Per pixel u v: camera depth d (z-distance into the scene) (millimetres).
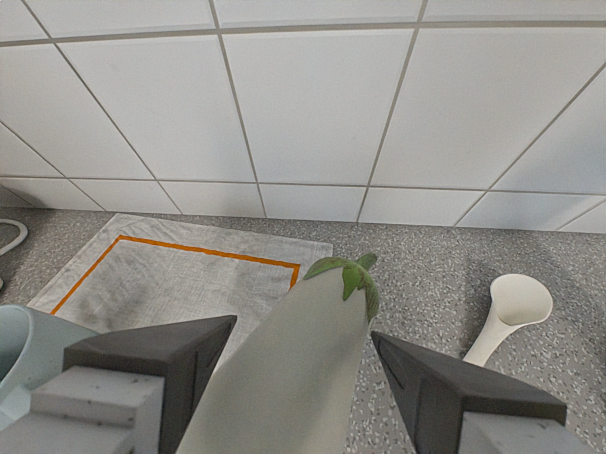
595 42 128
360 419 167
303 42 143
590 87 147
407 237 278
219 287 242
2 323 149
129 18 139
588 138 175
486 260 252
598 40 127
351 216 288
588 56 133
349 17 130
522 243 266
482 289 230
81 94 184
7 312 145
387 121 181
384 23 131
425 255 260
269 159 224
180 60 157
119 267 264
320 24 134
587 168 198
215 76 164
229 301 231
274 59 152
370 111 175
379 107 172
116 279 253
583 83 145
